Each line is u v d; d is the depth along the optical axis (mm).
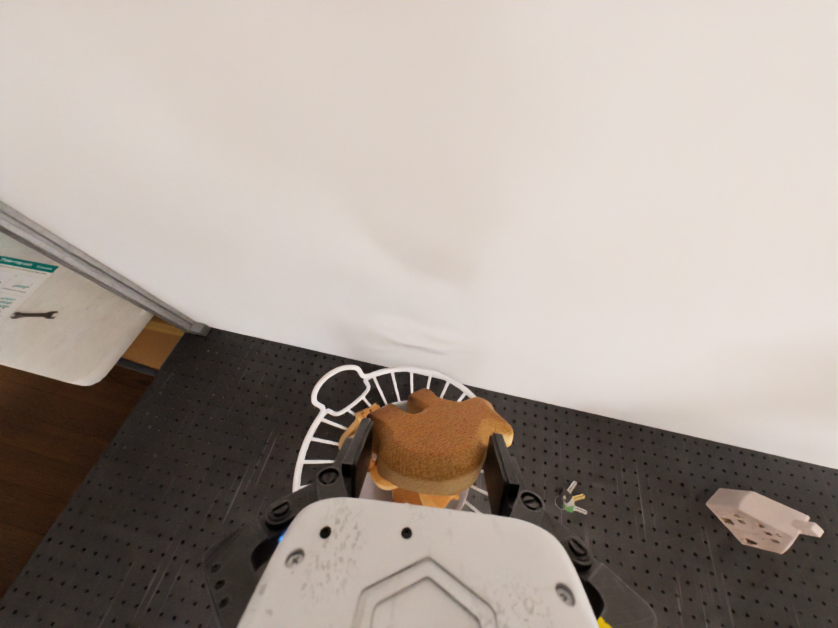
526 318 354
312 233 298
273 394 669
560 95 149
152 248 412
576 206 203
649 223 202
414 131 182
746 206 177
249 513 560
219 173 252
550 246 241
